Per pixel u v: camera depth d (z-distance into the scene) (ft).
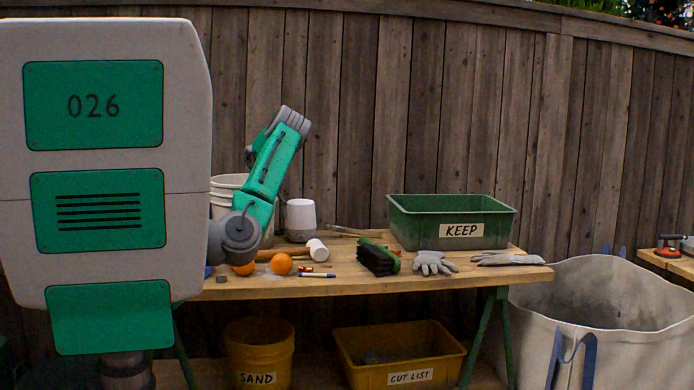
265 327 6.479
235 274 5.382
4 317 6.237
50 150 2.830
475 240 6.725
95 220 3.063
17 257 2.904
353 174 7.445
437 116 7.643
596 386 5.810
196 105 3.159
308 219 6.537
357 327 7.067
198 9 6.333
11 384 5.861
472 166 7.975
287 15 6.711
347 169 7.405
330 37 6.950
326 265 5.870
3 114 2.645
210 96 3.195
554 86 8.058
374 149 7.457
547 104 8.083
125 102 2.950
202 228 3.411
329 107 7.148
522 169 8.246
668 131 9.027
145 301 3.370
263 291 5.123
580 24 7.984
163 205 3.236
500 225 6.754
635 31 8.324
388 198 7.084
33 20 2.564
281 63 6.823
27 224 2.880
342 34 7.064
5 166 2.732
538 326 6.228
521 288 8.282
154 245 3.281
